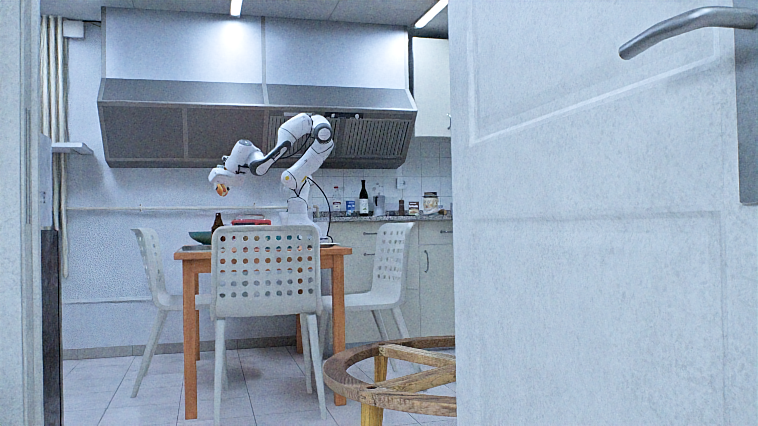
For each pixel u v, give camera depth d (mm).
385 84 4370
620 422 795
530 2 1017
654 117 722
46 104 4018
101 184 4173
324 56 4262
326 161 4366
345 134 4245
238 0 3754
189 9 4002
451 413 1593
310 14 4151
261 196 4447
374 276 3602
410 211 4527
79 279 4124
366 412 1738
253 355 4154
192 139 4023
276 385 3357
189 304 2788
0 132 1153
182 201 4306
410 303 4110
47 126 4020
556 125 941
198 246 2922
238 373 3648
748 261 592
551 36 953
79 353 4104
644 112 740
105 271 4168
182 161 4136
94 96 4173
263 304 2775
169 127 3927
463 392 1334
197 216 4330
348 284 4005
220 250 2884
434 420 2707
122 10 3930
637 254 759
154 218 4256
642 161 745
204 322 4326
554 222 963
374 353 2348
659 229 726
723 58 618
